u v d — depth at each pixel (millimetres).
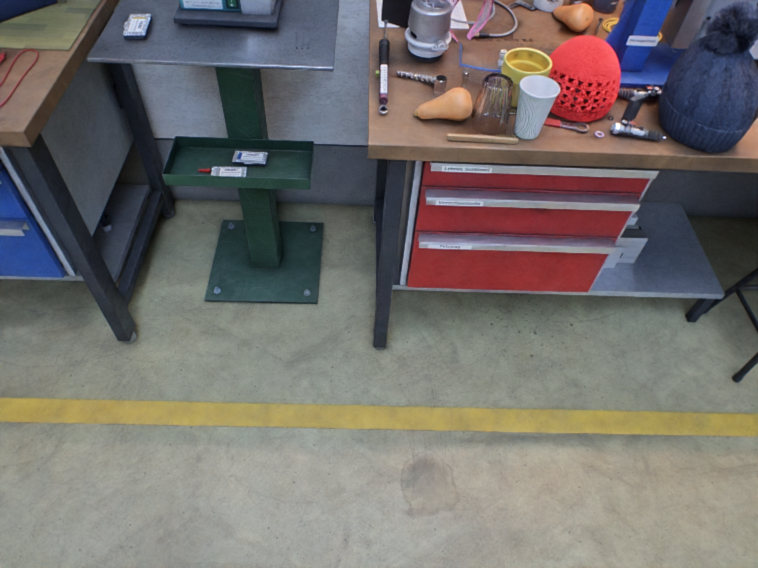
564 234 1441
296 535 1539
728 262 2243
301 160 1652
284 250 2166
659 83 1346
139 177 2244
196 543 1516
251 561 1494
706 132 1160
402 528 1562
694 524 1603
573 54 1203
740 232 2352
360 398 1803
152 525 1539
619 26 1331
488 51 1428
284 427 1731
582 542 1560
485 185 1314
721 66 1115
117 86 1791
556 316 2040
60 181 1396
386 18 1485
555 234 1441
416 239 1456
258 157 1629
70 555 1485
